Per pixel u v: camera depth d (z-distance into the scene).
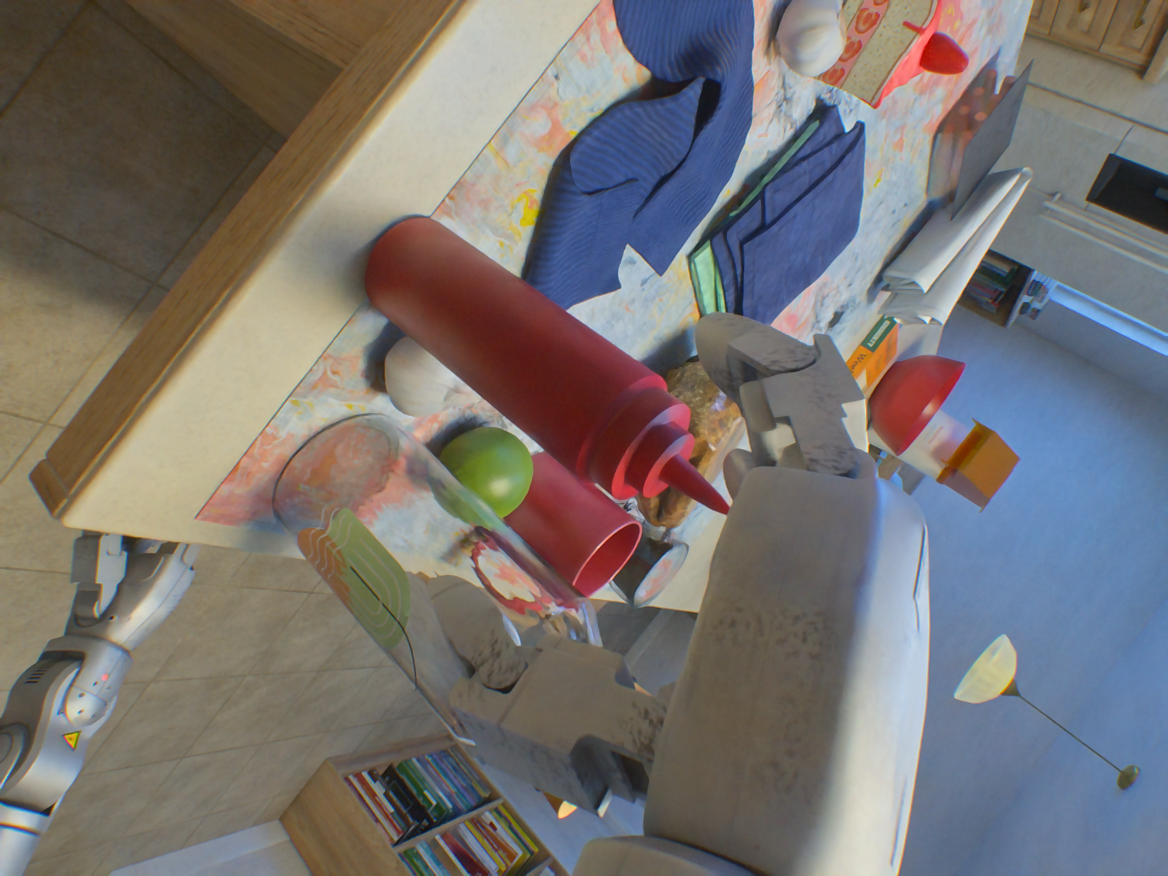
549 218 0.405
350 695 2.537
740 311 0.640
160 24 0.876
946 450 1.603
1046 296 4.016
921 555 0.140
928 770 4.511
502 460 0.448
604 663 0.161
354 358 0.370
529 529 0.543
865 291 1.018
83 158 1.013
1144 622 4.330
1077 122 2.127
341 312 0.348
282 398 0.352
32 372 1.128
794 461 0.158
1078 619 4.452
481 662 0.167
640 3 0.367
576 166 0.406
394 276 0.327
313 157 0.309
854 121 0.657
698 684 0.125
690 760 0.119
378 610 0.334
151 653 1.685
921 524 0.144
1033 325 4.925
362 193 0.318
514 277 0.322
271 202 0.311
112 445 0.305
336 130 0.309
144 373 0.309
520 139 0.368
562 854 3.979
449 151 0.340
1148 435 4.590
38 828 0.461
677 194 0.499
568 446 0.279
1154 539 4.427
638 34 0.381
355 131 0.306
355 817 2.572
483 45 0.320
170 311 0.314
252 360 0.326
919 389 1.414
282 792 2.581
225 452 0.345
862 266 0.937
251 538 0.392
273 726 2.275
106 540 0.541
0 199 0.969
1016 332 5.043
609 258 0.480
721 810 0.112
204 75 1.067
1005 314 4.564
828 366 0.180
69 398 1.196
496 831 3.093
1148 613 4.335
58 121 0.967
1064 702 4.361
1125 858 2.736
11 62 0.895
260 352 0.327
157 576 0.553
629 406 0.272
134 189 1.086
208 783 2.187
